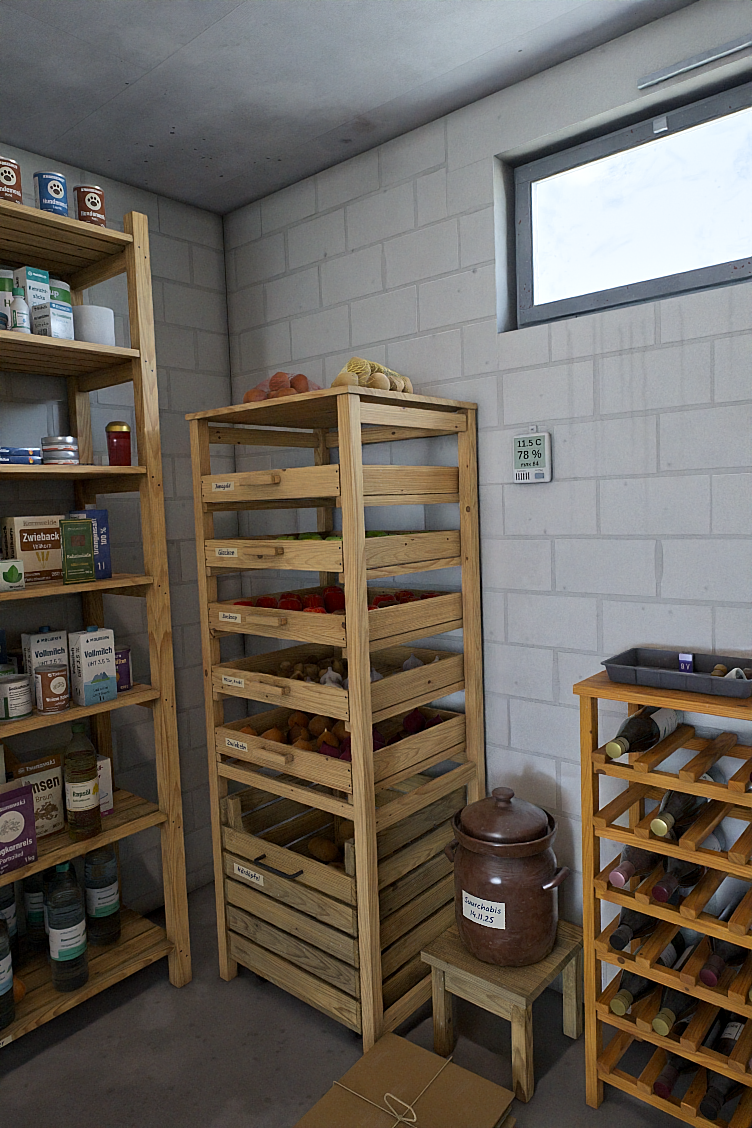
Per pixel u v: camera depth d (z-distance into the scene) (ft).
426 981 6.175
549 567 6.217
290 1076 5.651
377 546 5.721
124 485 6.705
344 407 5.287
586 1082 5.273
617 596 5.855
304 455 8.015
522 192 6.373
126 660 6.519
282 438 7.222
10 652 6.532
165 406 8.050
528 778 6.517
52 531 6.154
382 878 5.875
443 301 6.688
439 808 6.446
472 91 6.152
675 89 5.329
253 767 7.034
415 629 6.112
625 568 5.790
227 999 6.564
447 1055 5.788
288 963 6.235
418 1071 5.270
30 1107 5.448
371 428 7.192
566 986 5.933
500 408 6.402
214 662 6.614
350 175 7.275
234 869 6.606
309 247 7.714
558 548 6.148
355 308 7.373
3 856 5.600
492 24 5.293
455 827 5.694
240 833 6.509
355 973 5.700
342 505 5.378
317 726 6.769
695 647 5.493
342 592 7.001
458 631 6.878
